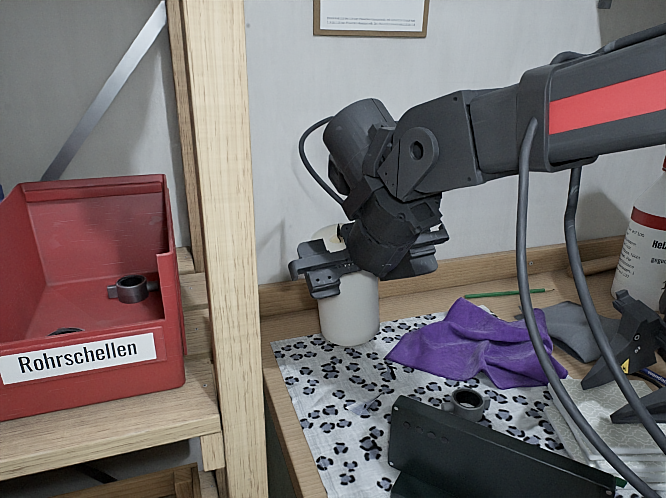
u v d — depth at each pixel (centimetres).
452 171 32.1
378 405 58.1
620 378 24.2
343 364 65.2
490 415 56.9
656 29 26.1
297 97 66.6
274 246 74.0
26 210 52.6
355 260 46.8
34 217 53.3
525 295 25.1
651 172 93.8
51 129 58.6
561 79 25.6
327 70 66.6
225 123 30.1
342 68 67.1
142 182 55.6
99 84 58.5
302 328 73.3
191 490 69.1
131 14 56.8
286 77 65.2
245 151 31.1
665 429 47.7
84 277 57.3
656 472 46.9
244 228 33.1
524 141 26.6
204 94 29.0
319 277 46.9
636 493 47.5
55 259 55.6
